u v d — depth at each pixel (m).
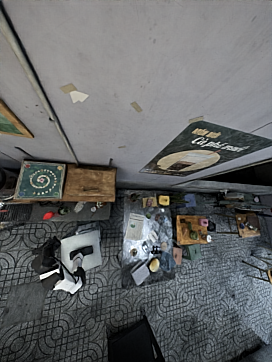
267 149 0.677
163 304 1.992
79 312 1.635
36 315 1.500
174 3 0.190
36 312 1.506
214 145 0.629
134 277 1.247
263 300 2.656
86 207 1.266
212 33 0.223
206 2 0.189
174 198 2.008
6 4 0.191
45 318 1.519
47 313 1.535
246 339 2.311
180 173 1.174
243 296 2.518
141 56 0.257
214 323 2.187
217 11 0.197
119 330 1.726
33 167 0.792
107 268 1.861
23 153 0.743
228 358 2.118
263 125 0.476
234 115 0.424
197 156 0.771
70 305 1.623
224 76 0.296
